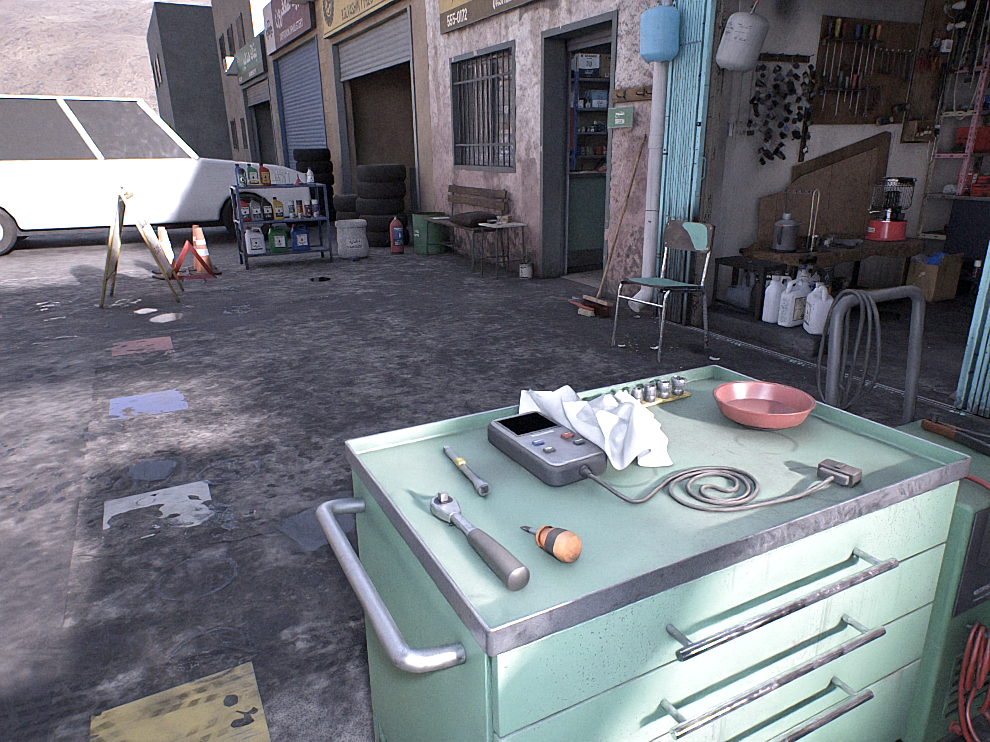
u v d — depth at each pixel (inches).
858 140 205.20
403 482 36.17
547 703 26.24
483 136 279.94
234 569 80.57
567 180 248.78
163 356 164.86
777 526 29.87
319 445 114.21
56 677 65.04
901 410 125.86
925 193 226.15
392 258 306.20
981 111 209.89
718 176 176.90
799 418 40.87
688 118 171.69
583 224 260.90
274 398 136.00
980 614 49.88
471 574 28.33
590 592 25.59
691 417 44.24
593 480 36.10
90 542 87.00
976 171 223.01
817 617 33.70
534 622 24.51
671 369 150.12
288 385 143.18
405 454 39.46
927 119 213.32
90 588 78.08
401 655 26.01
